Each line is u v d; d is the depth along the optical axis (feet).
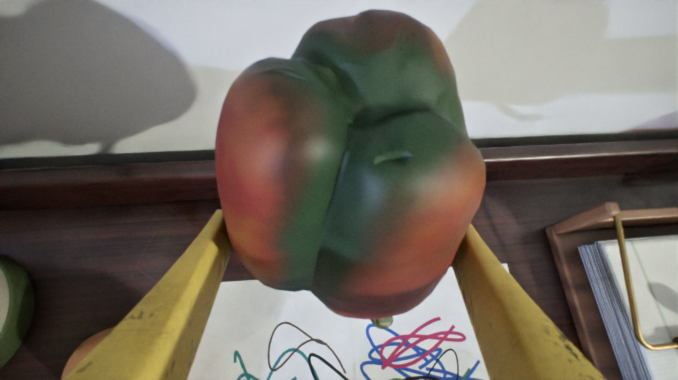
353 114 0.218
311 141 0.188
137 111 0.755
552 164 1.026
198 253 0.294
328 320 0.911
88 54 0.596
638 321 0.836
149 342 0.220
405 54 0.212
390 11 0.225
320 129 0.190
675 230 1.088
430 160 0.197
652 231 1.077
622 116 1.025
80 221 0.933
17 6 0.501
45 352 0.815
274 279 0.290
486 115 0.934
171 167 0.846
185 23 0.559
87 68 0.625
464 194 0.212
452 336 0.932
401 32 0.213
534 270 1.028
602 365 0.911
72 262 0.894
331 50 0.211
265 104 0.187
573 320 0.980
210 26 0.570
